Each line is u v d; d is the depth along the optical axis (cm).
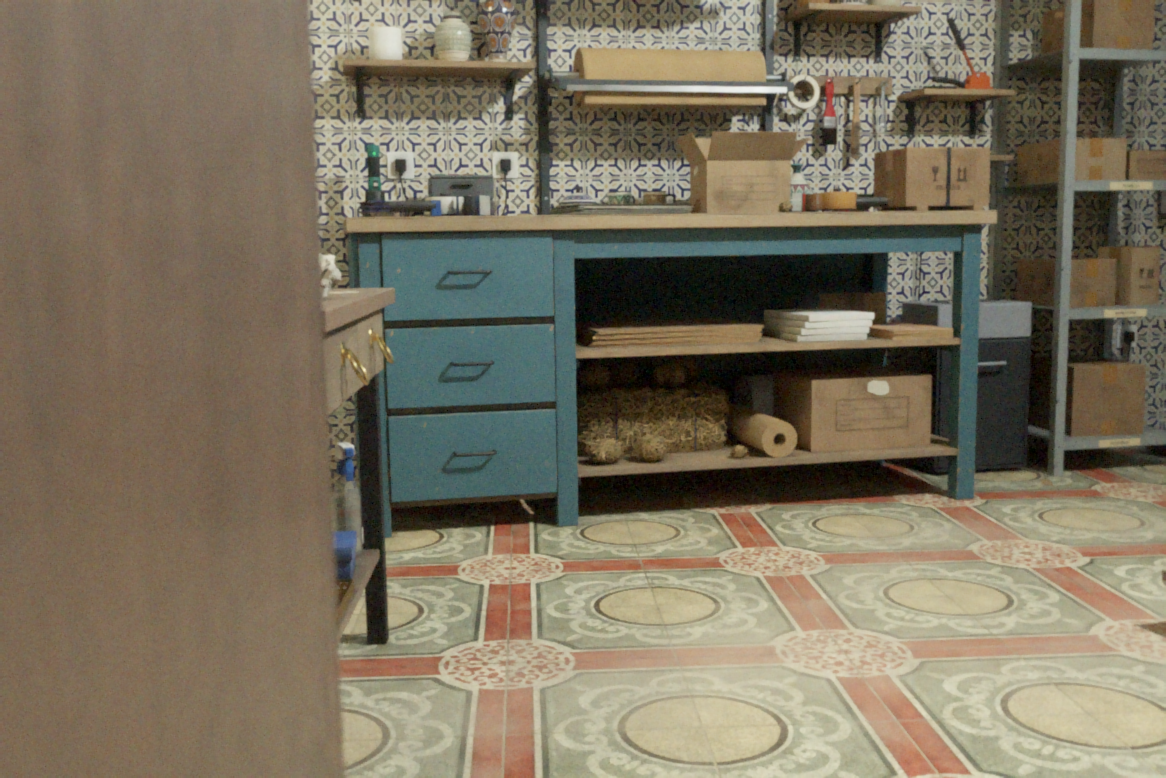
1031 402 422.0
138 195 25.0
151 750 25.1
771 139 342.3
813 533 318.8
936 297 419.4
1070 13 369.6
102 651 22.5
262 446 35.6
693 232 329.2
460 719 197.8
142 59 25.4
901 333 347.1
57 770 20.3
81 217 21.9
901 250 343.3
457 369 318.1
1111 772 174.5
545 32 375.2
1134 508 341.8
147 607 25.0
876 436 356.9
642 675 216.5
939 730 190.3
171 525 26.8
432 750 185.8
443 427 319.2
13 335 18.9
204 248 29.9
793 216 330.7
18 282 19.2
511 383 321.7
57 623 20.4
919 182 341.2
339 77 366.6
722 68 368.6
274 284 37.7
